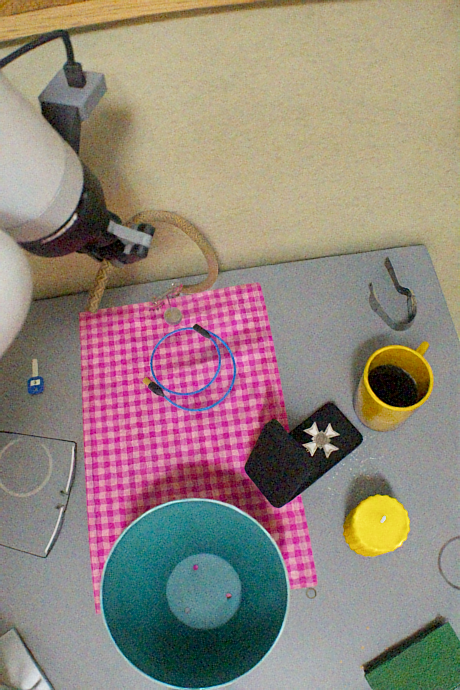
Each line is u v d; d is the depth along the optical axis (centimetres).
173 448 70.2
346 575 62.8
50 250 38.0
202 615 61.2
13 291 24.5
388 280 79.0
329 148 61.5
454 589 61.3
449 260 87.5
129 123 54.3
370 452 68.8
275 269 80.6
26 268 25.6
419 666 56.1
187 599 62.0
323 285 79.1
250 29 46.4
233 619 60.5
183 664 54.3
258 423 71.1
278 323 76.9
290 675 58.5
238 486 67.8
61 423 72.4
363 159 63.8
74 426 72.1
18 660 59.4
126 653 50.6
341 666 58.6
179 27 45.3
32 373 75.6
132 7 41.3
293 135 59.0
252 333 76.3
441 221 77.3
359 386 66.1
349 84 53.3
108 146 56.7
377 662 58.1
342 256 81.0
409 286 78.4
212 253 65.9
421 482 66.9
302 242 77.8
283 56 49.4
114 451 70.4
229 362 74.7
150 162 59.8
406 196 71.1
